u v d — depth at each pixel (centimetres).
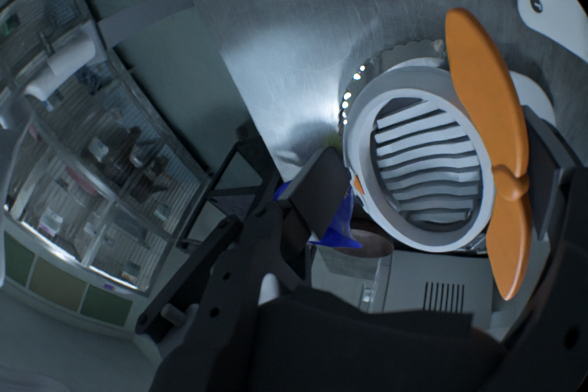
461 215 7.0
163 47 112.8
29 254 87.4
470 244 30.1
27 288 78.4
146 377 129.5
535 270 21.7
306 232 7.5
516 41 8.2
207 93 143.8
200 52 113.1
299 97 26.6
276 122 31.8
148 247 165.2
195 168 213.2
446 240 7.3
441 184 7.7
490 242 5.0
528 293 21.9
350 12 15.3
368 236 53.6
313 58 21.2
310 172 7.7
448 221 8.9
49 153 79.3
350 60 20.0
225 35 21.1
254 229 6.3
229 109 152.6
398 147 8.3
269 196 104.8
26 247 86.2
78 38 25.7
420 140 7.5
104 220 126.6
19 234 79.8
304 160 37.4
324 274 186.7
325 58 20.8
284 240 6.9
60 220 90.9
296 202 7.1
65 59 24.5
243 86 27.6
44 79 21.1
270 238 5.4
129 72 128.2
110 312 168.3
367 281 170.0
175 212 215.3
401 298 44.9
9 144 12.5
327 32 18.0
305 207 7.3
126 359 139.0
